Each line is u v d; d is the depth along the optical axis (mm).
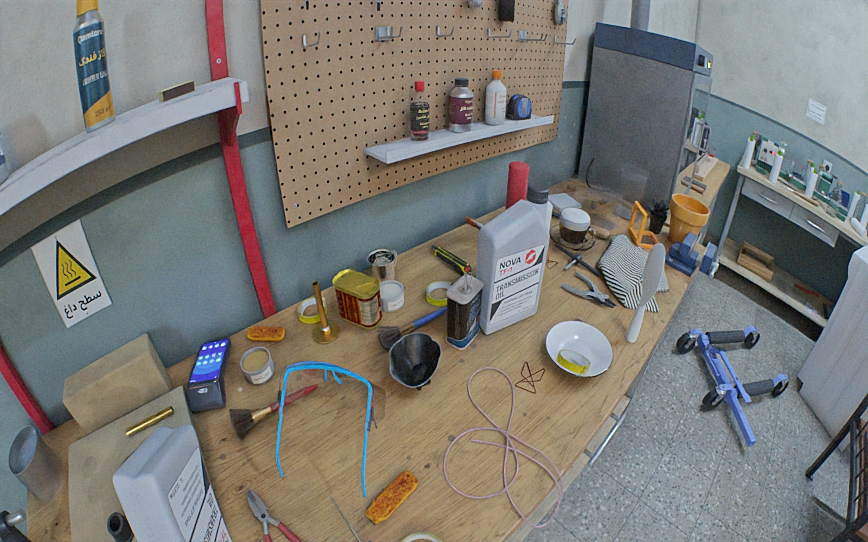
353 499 453
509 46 928
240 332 705
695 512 1069
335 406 582
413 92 789
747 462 1185
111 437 412
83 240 412
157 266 545
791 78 1711
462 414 581
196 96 356
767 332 1868
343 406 583
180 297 601
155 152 476
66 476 334
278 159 637
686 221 957
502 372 650
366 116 734
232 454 481
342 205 782
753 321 1969
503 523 431
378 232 911
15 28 172
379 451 520
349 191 781
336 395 600
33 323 350
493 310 698
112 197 438
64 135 330
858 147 1368
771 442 1229
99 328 476
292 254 762
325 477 476
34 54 227
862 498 483
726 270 2478
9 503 263
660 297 825
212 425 517
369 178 804
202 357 600
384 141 791
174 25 411
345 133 717
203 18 442
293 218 709
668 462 1283
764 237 2329
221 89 376
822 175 1525
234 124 453
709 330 1932
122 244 478
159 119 331
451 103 834
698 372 1673
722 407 1466
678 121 1023
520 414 579
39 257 342
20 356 328
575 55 1193
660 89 1033
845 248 1669
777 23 1625
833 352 1182
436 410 586
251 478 455
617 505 1167
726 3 1912
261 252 706
